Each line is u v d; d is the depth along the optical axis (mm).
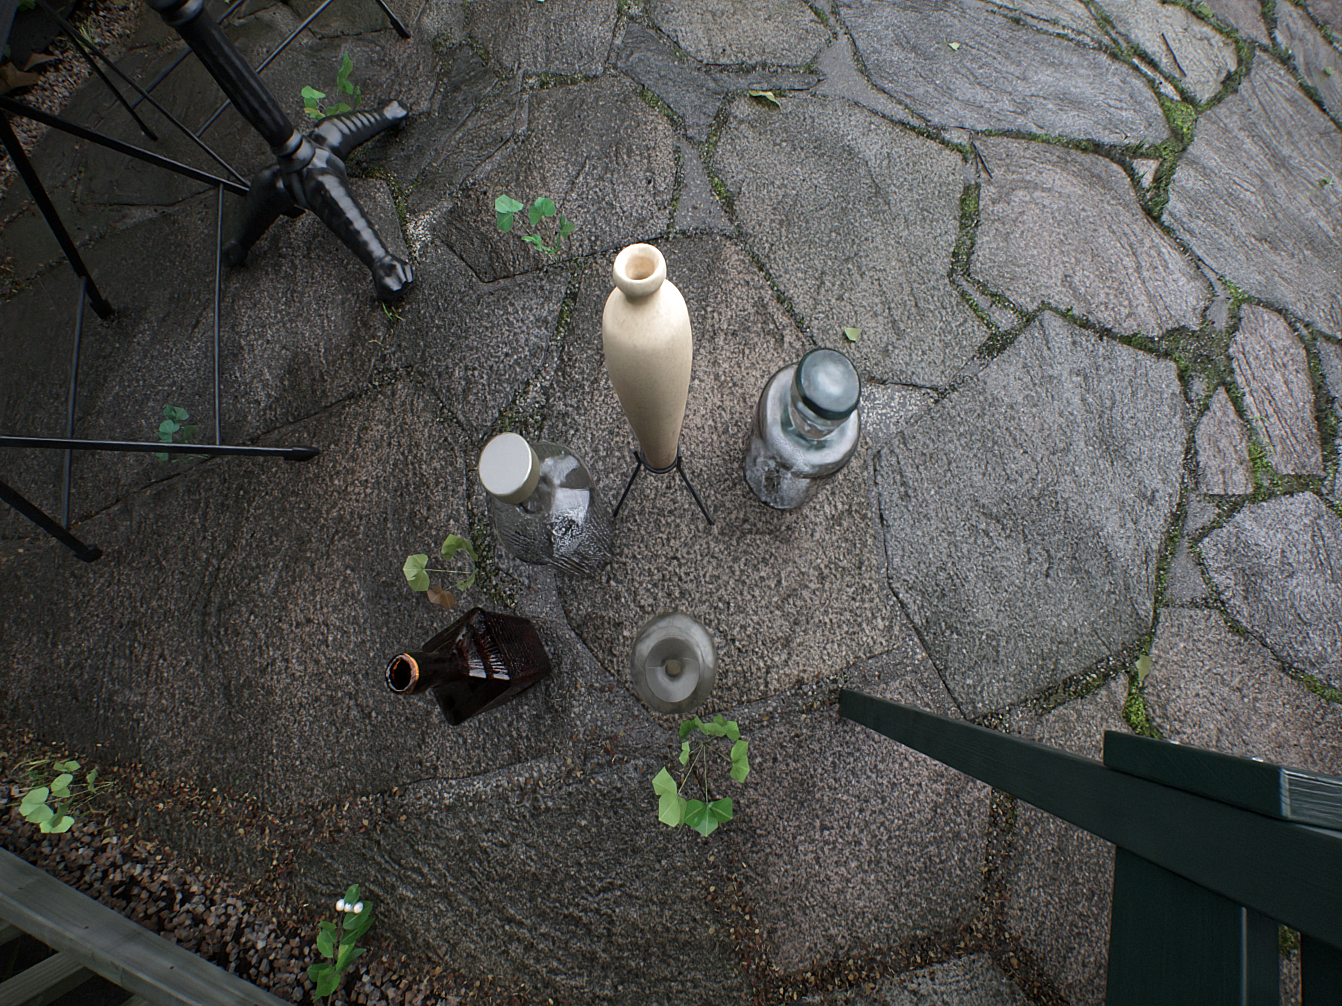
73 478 566
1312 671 532
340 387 602
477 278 647
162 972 361
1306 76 846
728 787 501
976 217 683
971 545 565
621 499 536
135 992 347
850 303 640
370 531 558
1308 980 107
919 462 588
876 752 511
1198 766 133
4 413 589
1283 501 591
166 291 641
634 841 486
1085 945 458
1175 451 603
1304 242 716
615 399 601
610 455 585
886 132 727
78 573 534
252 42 787
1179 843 134
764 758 509
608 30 779
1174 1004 126
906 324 635
